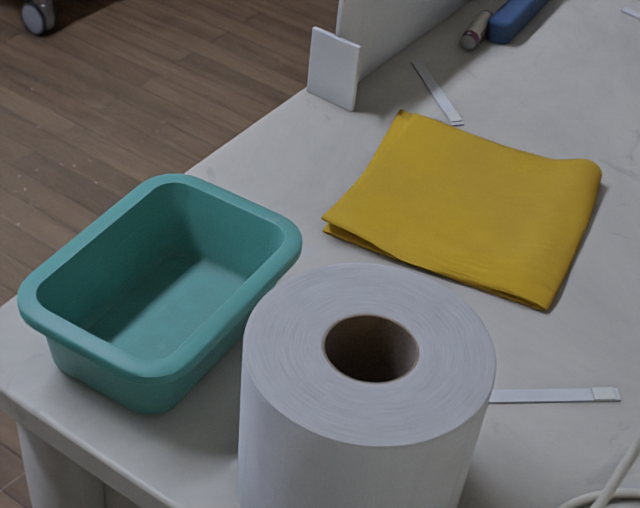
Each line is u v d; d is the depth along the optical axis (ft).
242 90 7.361
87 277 2.004
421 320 1.664
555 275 2.223
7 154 6.658
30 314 1.833
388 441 1.490
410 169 2.448
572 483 1.872
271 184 2.407
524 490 1.854
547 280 2.204
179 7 8.113
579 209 2.379
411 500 1.587
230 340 2.001
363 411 1.526
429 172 2.452
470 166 2.482
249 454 1.656
